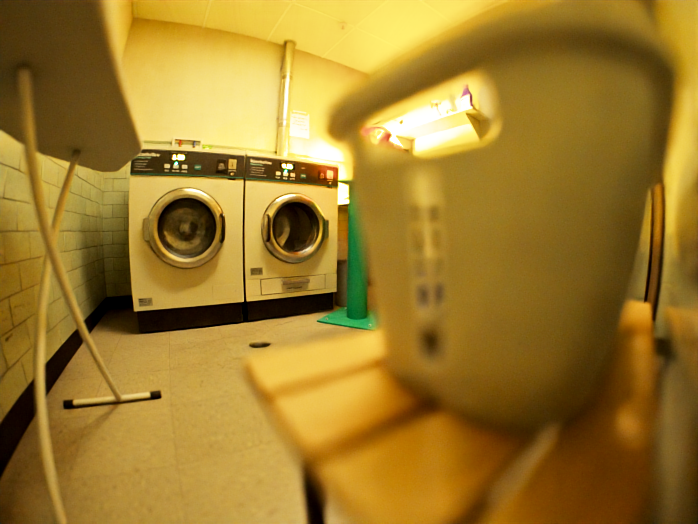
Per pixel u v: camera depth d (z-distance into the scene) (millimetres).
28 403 520
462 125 2067
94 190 1468
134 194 1298
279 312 1910
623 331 334
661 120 129
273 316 1888
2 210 483
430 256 396
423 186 398
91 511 337
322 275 2040
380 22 2012
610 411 164
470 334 179
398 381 257
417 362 229
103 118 448
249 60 2208
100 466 470
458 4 1662
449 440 169
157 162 1346
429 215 190
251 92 2274
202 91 2028
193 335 1483
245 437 718
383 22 2010
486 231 156
